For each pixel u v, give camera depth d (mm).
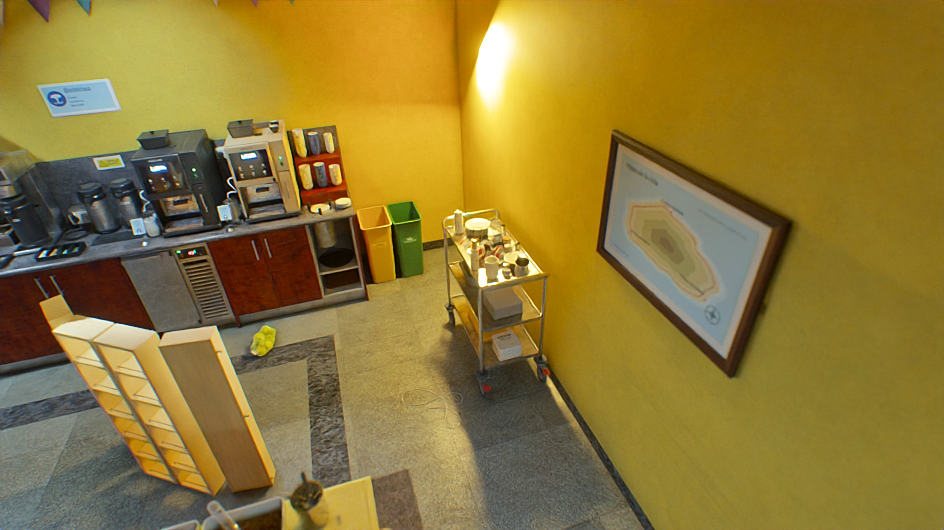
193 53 3502
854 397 1280
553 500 2672
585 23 2151
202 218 3614
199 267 3684
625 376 2412
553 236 2916
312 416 3226
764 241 1449
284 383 3487
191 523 1612
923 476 1153
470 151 4247
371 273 4528
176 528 1601
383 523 1702
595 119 2224
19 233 3353
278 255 3798
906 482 1193
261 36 3574
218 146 3860
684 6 1583
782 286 1429
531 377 3441
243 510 1648
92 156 3633
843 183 1200
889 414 1201
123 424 2704
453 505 2670
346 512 1740
